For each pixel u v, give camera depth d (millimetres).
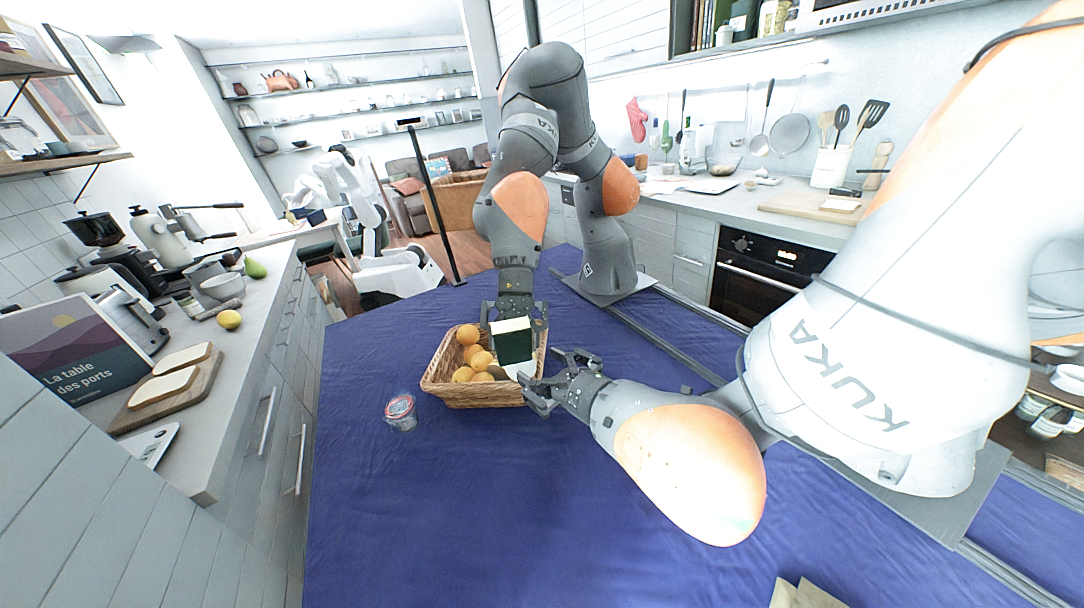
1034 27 174
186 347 969
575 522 615
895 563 504
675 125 2134
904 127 1272
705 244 1488
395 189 5009
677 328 1059
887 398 210
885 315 210
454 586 554
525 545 593
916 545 519
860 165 1426
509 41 2701
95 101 1691
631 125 2354
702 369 870
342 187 2709
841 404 227
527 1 2382
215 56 3897
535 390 540
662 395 402
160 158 2085
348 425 888
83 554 371
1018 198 177
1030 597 447
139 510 452
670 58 1688
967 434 511
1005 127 178
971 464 541
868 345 215
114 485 434
